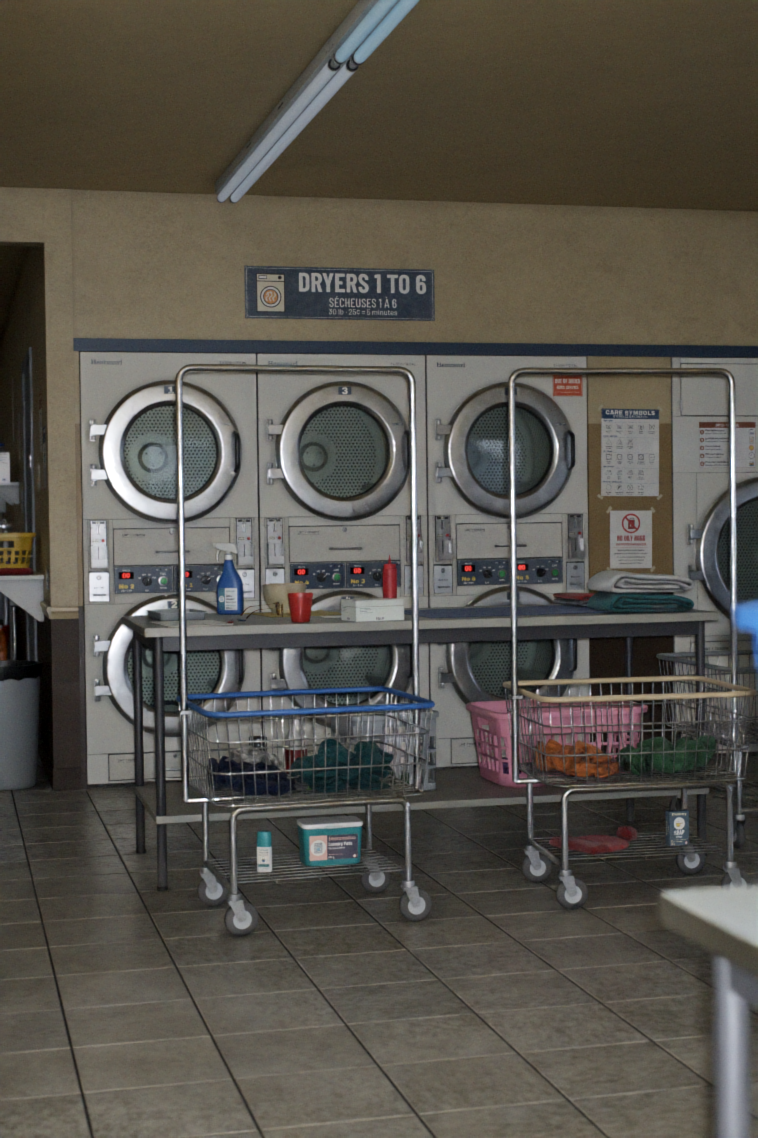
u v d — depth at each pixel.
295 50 5.465
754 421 8.527
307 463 8.683
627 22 5.202
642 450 8.393
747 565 9.354
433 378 8.130
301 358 7.977
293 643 5.735
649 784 5.327
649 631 6.037
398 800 5.146
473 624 5.841
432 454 8.137
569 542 8.292
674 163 7.319
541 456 8.884
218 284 7.890
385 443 8.748
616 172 7.496
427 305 8.125
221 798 5.124
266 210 7.935
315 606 7.976
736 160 7.274
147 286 7.813
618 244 8.349
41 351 8.078
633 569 8.396
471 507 8.189
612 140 6.850
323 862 5.254
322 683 8.745
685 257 8.433
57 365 7.714
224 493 7.864
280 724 7.992
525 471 8.978
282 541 7.970
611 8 5.055
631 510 8.387
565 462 8.251
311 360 7.989
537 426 8.846
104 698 7.796
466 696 8.160
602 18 5.156
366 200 8.046
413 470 5.354
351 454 8.754
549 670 8.296
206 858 5.399
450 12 5.074
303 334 7.989
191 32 5.247
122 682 7.770
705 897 1.585
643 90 6.044
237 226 7.905
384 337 8.081
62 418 7.724
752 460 8.529
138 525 7.815
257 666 7.960
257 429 7.963
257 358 7.931
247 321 7.926
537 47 5.468
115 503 7.788
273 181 7.596
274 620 5.901
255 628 5.663
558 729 6.123
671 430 8.440
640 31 5.301
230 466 7.866
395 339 8.094
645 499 8.403
